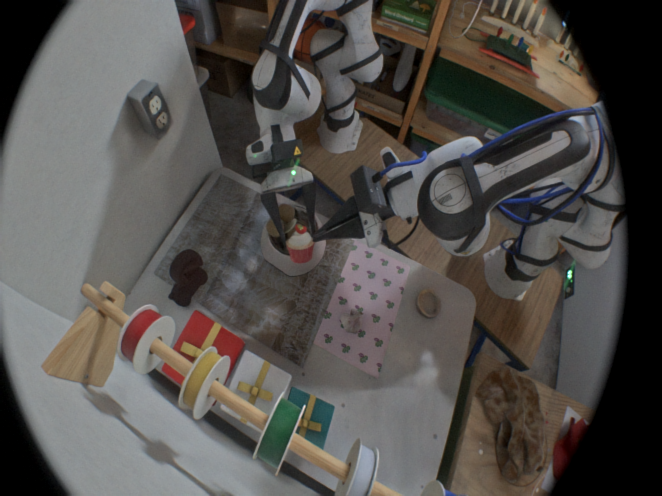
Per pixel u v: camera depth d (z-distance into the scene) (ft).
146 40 1.829
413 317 2.495
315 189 2.302
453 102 4.555
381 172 1.576
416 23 3.876
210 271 2.626
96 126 1.737
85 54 1.471
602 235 1.855
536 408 2.070
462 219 1.221
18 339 0.993
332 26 5.489
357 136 3.941
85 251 1.994
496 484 1.890
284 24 1.760
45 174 1.514
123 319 1.139
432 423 2.146
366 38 2.680
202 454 1.396
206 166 3.069
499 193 1.173
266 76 1.797
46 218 1.613
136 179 2.237
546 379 4.506
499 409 2.104
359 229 1.921
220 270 2.632
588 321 4.106
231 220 2.853
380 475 1.998
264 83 1.813
